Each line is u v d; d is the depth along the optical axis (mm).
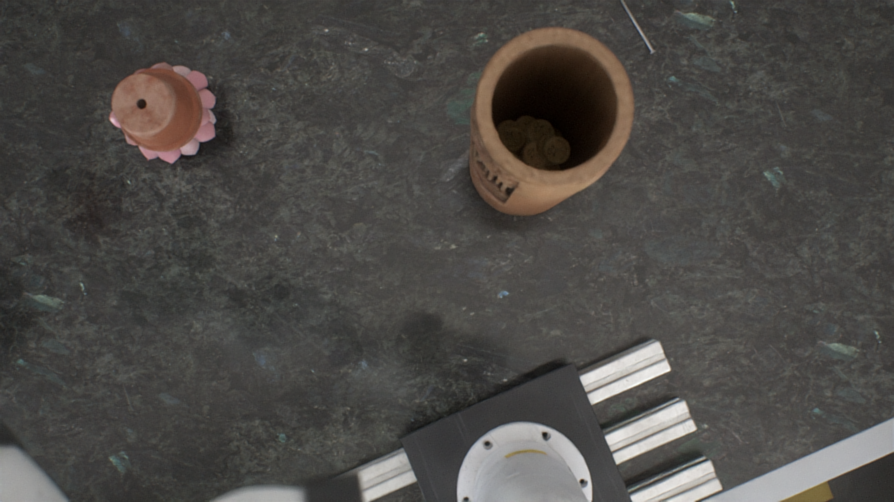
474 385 912
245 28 925
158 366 914
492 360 912
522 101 818
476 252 916
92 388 914
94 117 923
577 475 862
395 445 910
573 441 873
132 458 911
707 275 914
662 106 920
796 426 908
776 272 913
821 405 909
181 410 913
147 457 911
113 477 911
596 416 910
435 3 925
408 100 922
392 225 917
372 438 910
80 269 918
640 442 878
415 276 916
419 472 873
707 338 912
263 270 917
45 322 917
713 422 909
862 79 919
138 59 925
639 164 918
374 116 921
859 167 916
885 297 912
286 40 924
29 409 914
